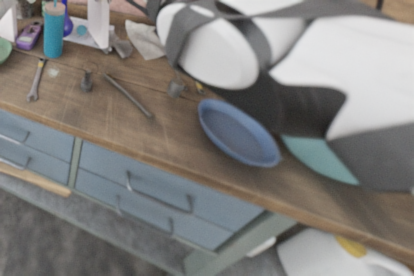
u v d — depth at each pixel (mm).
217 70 134
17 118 538
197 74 155
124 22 912
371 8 124
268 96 114
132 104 510
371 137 90
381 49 95
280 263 649
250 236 429
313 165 380
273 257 660
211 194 416
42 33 807
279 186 363
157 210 505
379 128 88
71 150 518
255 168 389
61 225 840
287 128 116
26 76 575
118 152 424
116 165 482
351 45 102
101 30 530
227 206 416
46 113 468
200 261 559
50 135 521
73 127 441
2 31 747
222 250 489
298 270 597
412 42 94
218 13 123
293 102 107
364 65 96
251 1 126
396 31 101
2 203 892
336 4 122
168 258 641
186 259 623
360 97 94
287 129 117
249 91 124
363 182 96
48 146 547
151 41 805
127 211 555
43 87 541
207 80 147
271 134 460
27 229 821
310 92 102
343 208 339
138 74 618
